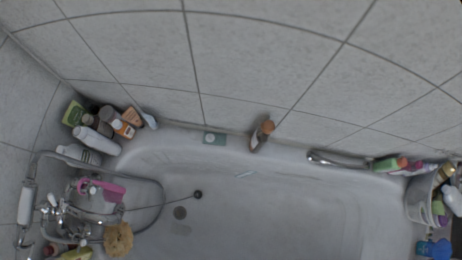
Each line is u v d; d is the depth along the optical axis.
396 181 0.549
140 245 0.709
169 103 0.467
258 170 0.694
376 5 0.122
